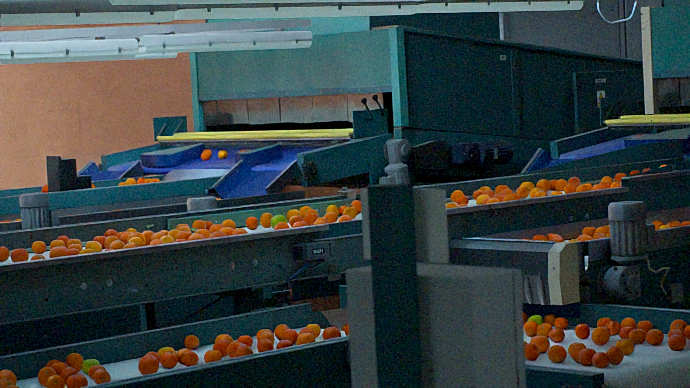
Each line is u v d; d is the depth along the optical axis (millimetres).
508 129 10526
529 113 10648
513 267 6382
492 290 2880
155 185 9487
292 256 6202
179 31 9343
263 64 10782
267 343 5517
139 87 12374
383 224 2913
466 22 10644
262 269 6112
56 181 9274
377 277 2934
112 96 12223
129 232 6264
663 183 7590
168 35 9275
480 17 10725
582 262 6328
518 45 10558
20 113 11735
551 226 6994
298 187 13360
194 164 10356
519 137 10600
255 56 10832
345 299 7236
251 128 11583
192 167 10255
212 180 9744
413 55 9994
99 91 12151
